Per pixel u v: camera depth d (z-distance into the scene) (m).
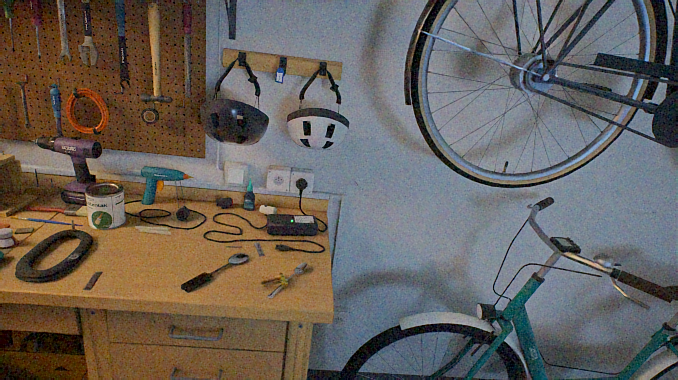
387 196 1.651
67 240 1.245
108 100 1.437
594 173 1.653
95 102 1.438
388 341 1.439
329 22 1.396
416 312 1.877
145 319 1.120
